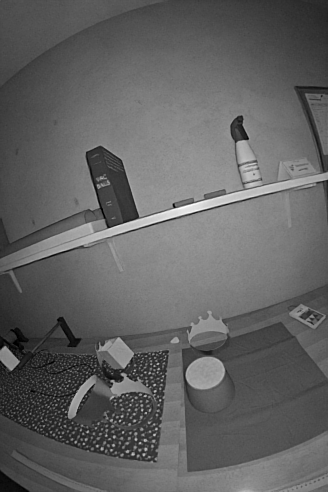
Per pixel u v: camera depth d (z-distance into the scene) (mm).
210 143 587
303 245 636
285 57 430
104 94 569
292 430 215
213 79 515
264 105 518
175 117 574
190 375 399
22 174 687
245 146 454
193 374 399
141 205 671
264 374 407
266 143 559
